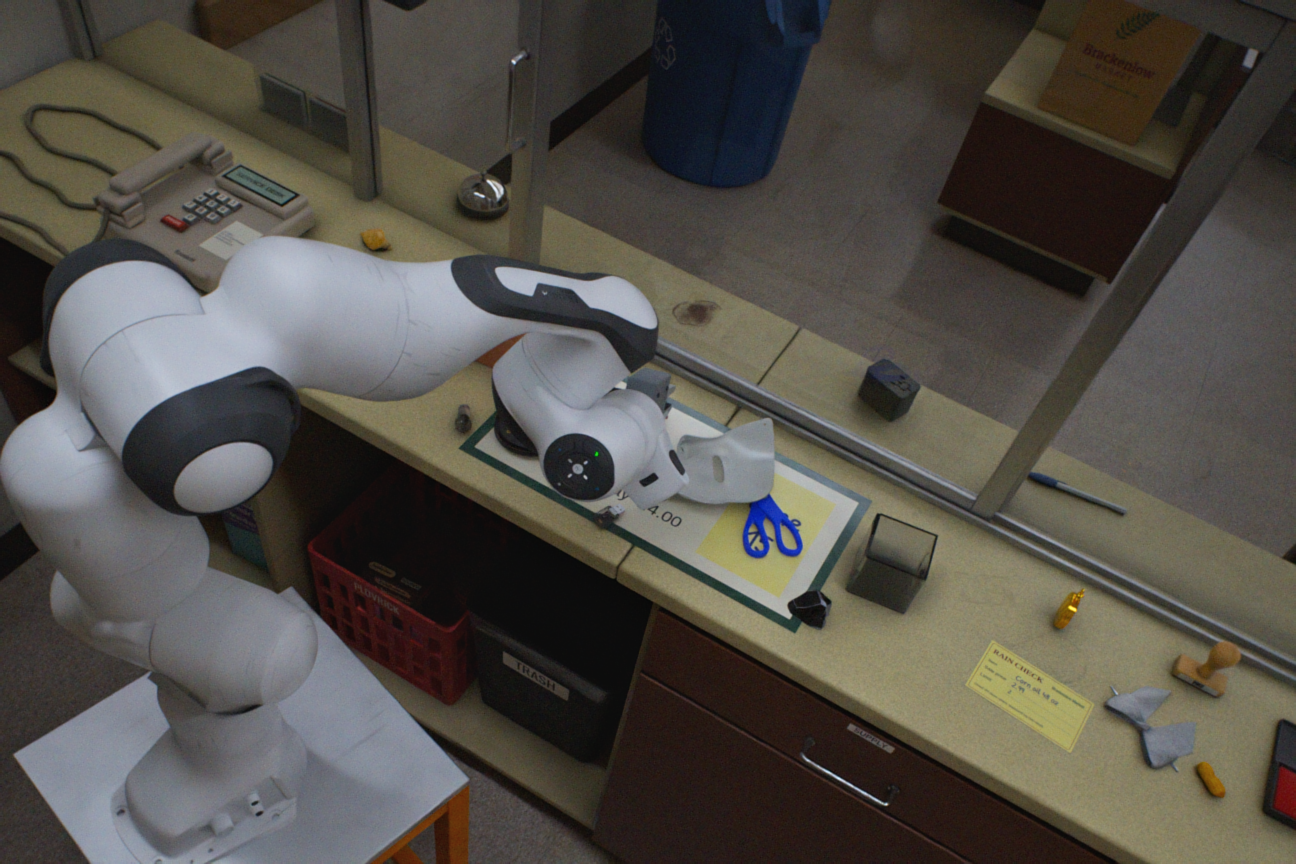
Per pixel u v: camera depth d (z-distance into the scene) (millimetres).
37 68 1695
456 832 1362
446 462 1303
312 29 2199
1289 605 1359
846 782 1259
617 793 1703
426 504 2181
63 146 1573
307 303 688
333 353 719
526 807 2041
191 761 1098
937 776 1206
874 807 1325
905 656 1223
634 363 955
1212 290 3466
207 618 906
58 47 1710
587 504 1294
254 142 1646
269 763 1137
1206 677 1242
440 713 2007
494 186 1590
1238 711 1243
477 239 1578
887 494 1377
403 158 1676
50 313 692
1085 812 1131
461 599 2060
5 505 2096
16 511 714
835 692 1191
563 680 1743
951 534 1350
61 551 731
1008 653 1246
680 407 1420
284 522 1802
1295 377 3240
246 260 690
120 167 1562
